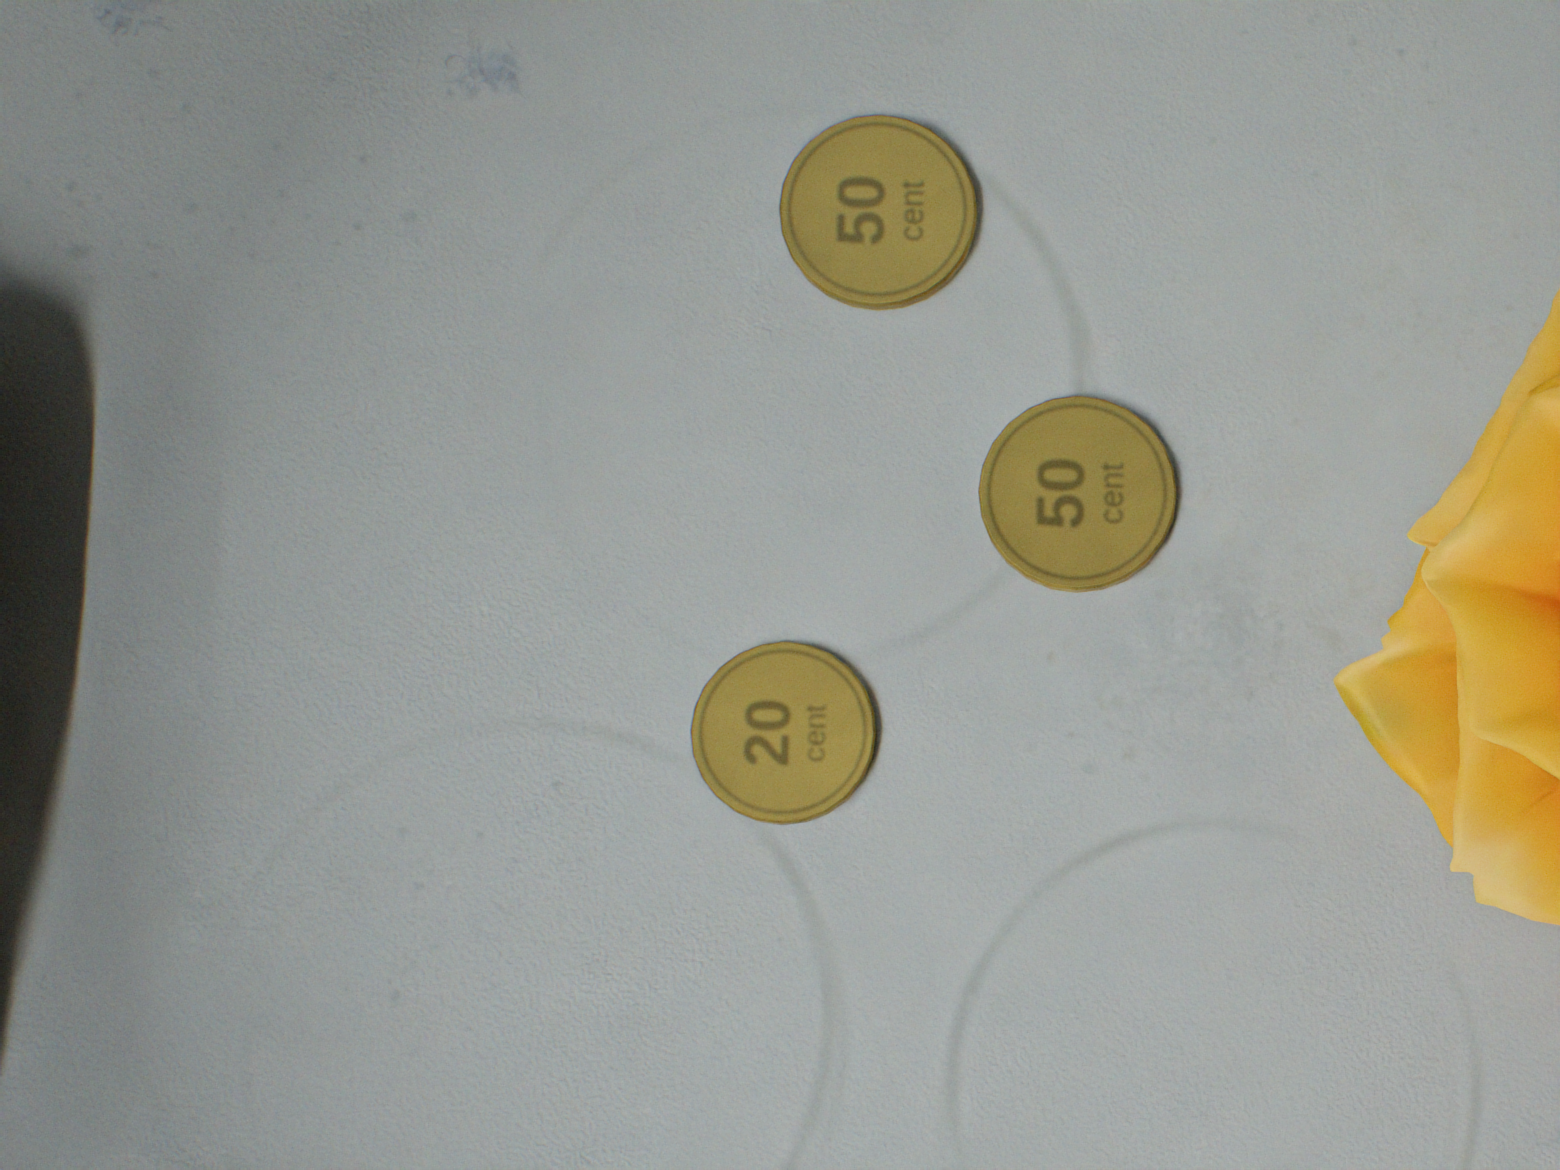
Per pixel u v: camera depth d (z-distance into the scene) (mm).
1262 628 398
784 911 392
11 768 392
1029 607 398
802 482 399
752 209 403
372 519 397
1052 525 397
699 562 397
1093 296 403
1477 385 403
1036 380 401
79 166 402
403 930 391
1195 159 406
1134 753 395
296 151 403
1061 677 397
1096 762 395
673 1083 389
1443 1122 390
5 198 401
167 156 403
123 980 389
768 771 392
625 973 391
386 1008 389
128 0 404
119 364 399
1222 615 398
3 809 392
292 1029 389
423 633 395
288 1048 389
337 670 395
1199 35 408
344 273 401
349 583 396
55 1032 388
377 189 403
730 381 400
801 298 402
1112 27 408
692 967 391
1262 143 406
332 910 391
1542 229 405
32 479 397
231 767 393
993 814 394
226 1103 388
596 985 390
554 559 397
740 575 397
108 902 390
